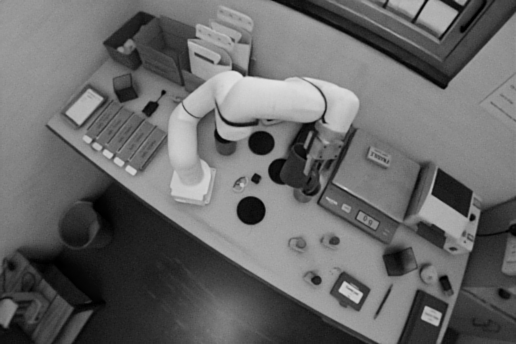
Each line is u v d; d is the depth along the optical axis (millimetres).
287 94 508
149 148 956
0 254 1072
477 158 804
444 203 843
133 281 1532
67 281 1387
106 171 941
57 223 1419
